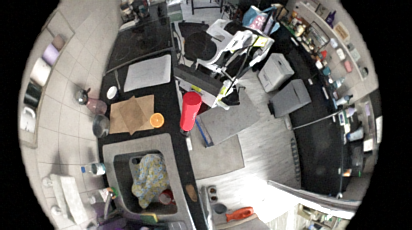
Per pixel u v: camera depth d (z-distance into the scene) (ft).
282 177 4.193
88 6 0.830
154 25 2.671
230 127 2.015
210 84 0.828
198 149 4.666
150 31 2.578
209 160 4.542
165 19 2.749
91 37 1.506
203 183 4.312
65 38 0.660
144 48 2.364
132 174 2.173
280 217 3.534
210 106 1.071
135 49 2.380
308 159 3.493
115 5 2.071
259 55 1.297
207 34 0.644
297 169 4.074
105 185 1.587
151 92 2.073
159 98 2.035
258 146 4.649
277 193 3.987
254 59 1.345
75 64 1.199
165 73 2.045
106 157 1.742
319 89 2.569
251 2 3.711
